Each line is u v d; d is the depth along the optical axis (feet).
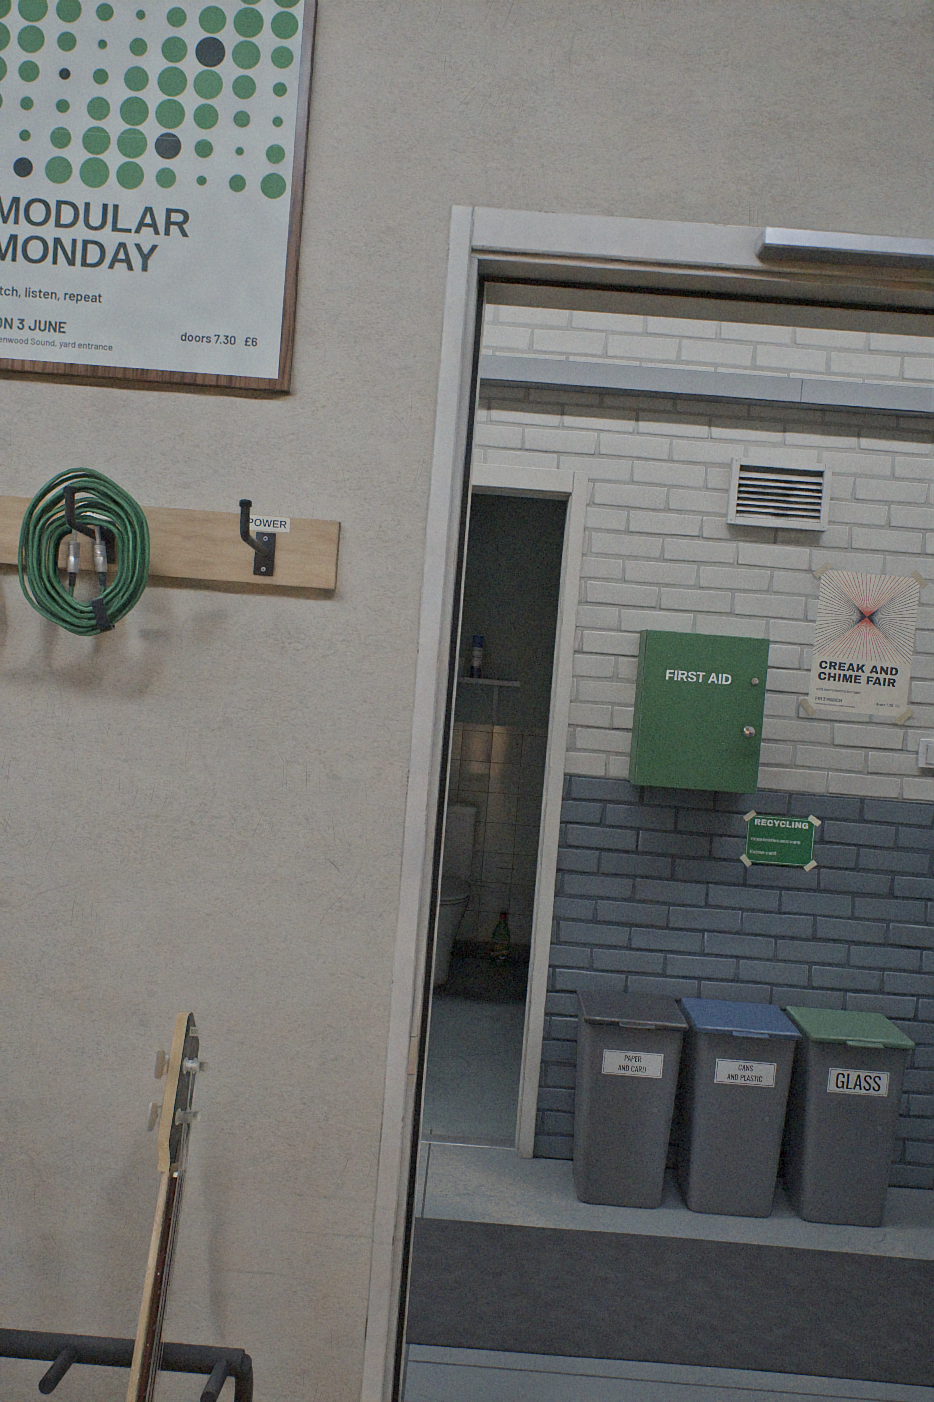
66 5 4.758
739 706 10.776
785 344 11.144
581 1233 9.977
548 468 11.207
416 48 4.799
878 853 11.315
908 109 4.783
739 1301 9.088
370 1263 4.959
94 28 4.760
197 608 4.898
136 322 4.803
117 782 4.930
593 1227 10.137
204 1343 5.017
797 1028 10.875
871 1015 11.136
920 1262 9.934
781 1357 8.382
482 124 4.807
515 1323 8.549
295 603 4.892
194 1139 4.984
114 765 4.928
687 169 4.804
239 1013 4.961
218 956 4.953
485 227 4.781
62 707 4.921
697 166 4.803
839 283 4.810
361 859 4.929
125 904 4.950
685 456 11.192
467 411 5.048
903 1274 9.709
